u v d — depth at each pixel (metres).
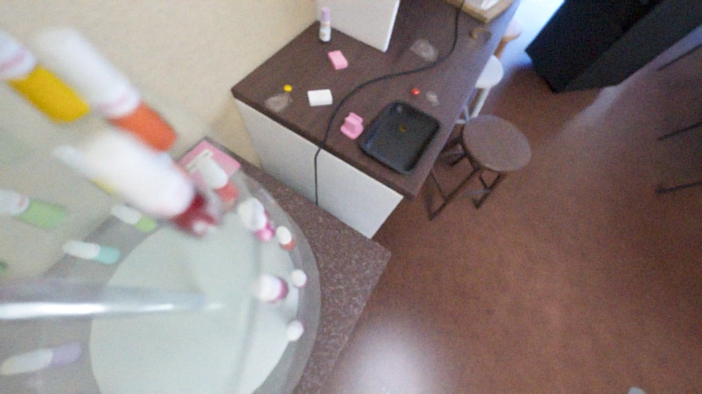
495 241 1.247
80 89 0.119
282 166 0.736
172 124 0.175
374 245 0.472
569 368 1.023
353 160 0.486
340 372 0.954
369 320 1.042
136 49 0.355
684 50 2.206
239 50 0.512
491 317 1.086
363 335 1.016
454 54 0.660
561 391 0.985
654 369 1.047
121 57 0.345
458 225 1.270
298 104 0.536
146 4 0.338
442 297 1.107
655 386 1.020
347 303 0.423
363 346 0.998
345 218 0.784
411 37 0.678
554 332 1.080
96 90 0.121
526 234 1.278
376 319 1.046
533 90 1.793
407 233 1.228
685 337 1.115
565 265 1.221
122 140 0.086
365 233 0.789
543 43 1.785
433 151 0.509
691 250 1.315
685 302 1.187
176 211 0.118
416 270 1.151
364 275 0.446
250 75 0.563
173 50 0.400
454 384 0.967
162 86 0.415
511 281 1.164
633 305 1.160
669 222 1.382
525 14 2.259
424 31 0.695
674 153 1.625
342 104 0.546
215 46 0.460
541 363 1.023
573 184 1.446
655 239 1.327
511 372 1.000
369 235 0.782
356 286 0.437
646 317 1.141
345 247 0.466
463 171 1.423
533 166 1.481
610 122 1.708
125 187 0.091
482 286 1.143
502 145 0.945
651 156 1.596
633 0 1.339
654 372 1.042
